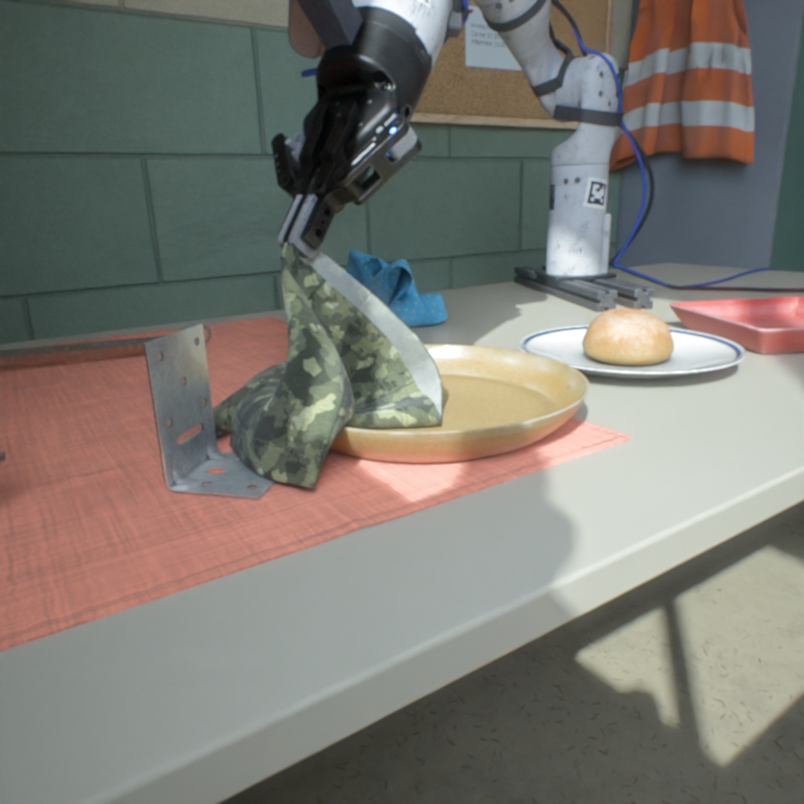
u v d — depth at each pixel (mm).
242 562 305
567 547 312
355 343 475
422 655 246
